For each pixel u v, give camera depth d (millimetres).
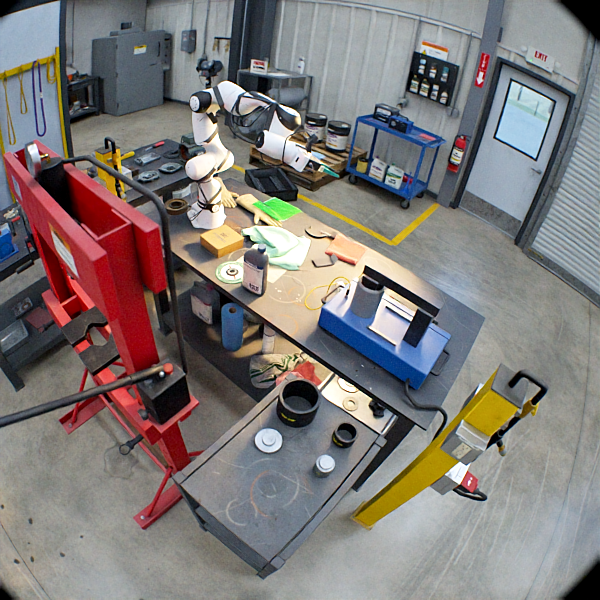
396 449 2004
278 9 4191
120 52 5021
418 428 2115
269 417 1167
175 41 5729
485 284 3265
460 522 1652
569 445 2003
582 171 2836
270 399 1221
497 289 3237
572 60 2311
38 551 1220
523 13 2361
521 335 2809
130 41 5012
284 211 2022
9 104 2557
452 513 1698
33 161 691
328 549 1547
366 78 4133
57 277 1394
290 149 1263
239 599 1302
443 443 923
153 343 907
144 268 727
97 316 1306
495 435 883
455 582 1373
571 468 1857
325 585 1395
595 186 2795
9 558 1111
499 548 1498
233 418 2060
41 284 2346
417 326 1219
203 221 1818
